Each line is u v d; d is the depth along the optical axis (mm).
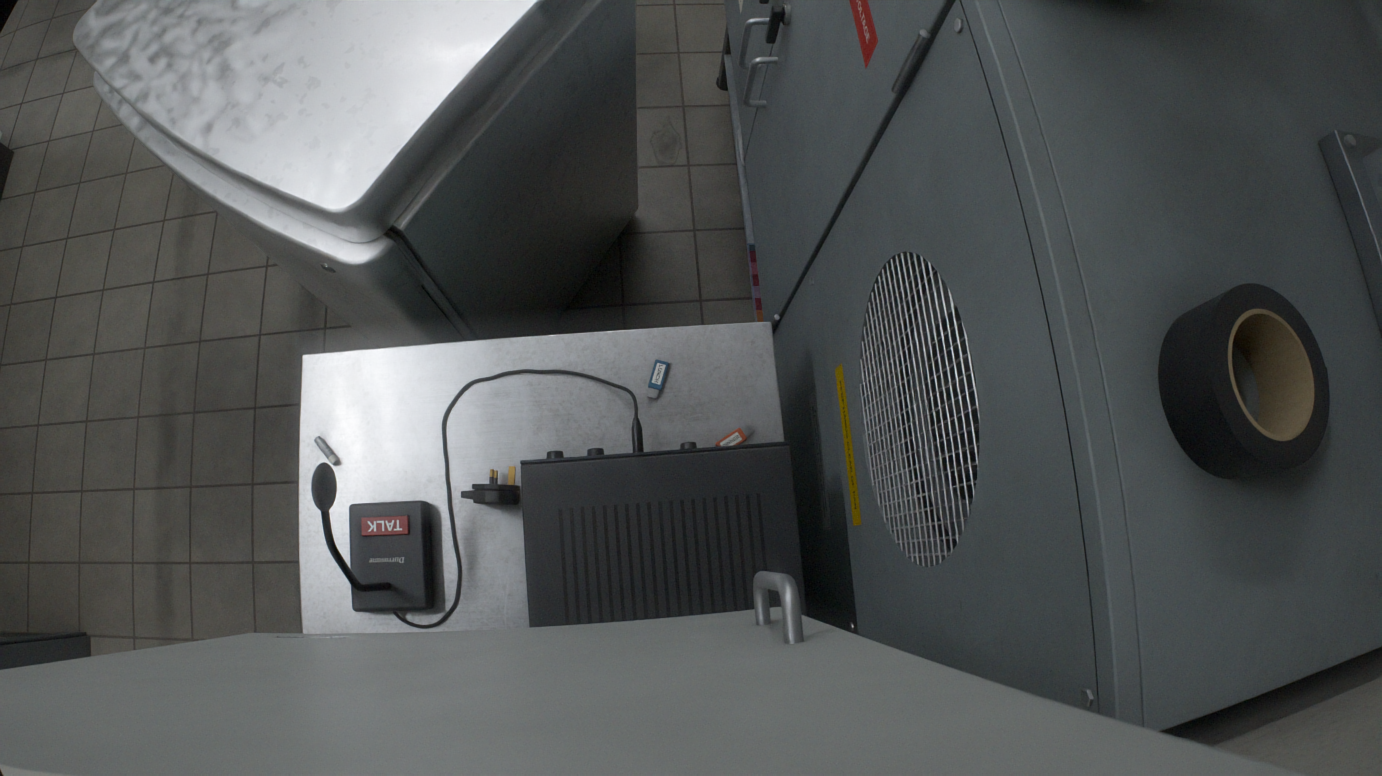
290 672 311
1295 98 470
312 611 786
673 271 1829
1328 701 371
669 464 770
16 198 1711
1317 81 481
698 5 2037
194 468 1602
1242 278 417
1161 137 436
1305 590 370
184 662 326
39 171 1738
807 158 937
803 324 1063
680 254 1841
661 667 307
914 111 583
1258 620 363
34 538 1503
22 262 1668
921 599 650
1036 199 412
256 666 327
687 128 1929
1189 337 368
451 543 822
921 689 208
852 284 809
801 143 961
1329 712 353
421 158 841
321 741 180
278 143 788
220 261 1729
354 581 672
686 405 884
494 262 1200
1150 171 427
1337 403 404
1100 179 420
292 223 861
